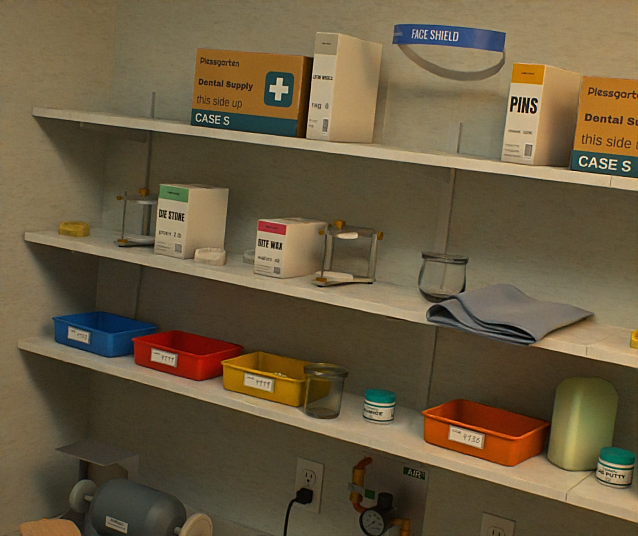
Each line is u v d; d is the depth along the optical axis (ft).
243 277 6.796
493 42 6.086
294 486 7.701
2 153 7.521
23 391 8.065
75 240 7.612
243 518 7.961
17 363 7.966
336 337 7.429
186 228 7.196
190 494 8.211
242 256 7.666
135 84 8.216
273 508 7.811
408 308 6.241
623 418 6.417
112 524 7.372
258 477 7.863
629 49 6.248
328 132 6.477
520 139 5.876
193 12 7.880
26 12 7.501
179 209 7.214
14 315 7.864
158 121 7.166
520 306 6.250
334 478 7.518
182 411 8.196
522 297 6.471
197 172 7.962
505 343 6.778
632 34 6.233
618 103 5.536
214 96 6.888
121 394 8.511
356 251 7.299
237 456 7.950
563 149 6.187
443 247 6.914
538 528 6.748
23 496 8.244
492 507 6.903
